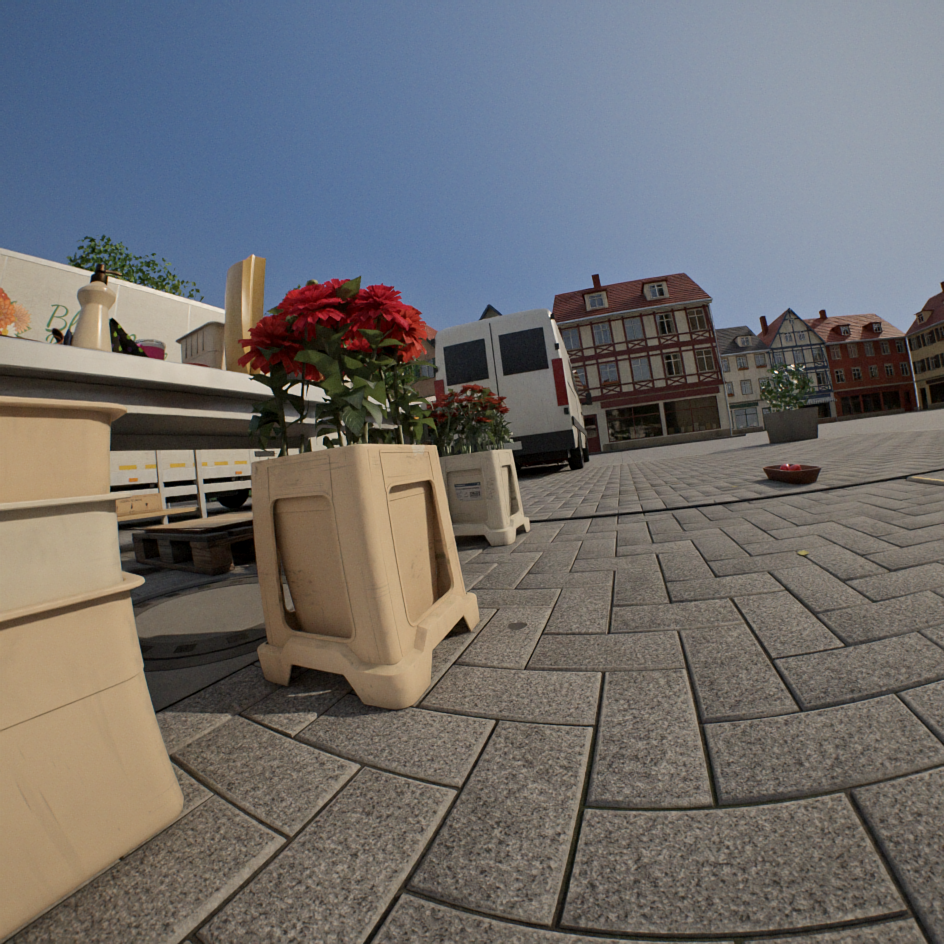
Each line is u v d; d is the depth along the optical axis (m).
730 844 0.164
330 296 0.521
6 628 0.121
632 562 0.892
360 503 0.436
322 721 0.374
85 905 0.086
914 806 0.122
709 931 0.108
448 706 0.406
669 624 0.538
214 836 0.184
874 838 0.120
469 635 0.608
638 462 5.851
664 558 0.879
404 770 0.297
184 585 0.991
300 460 0.461
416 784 0.277
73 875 0.095
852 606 0.429
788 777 0.203
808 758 0.213
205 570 1.127
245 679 0.460
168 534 1.238
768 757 0.232
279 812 0.227
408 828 0.224
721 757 0.252
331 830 0.216
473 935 0.131
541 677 0.452
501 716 0.380
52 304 2.149
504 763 0.300
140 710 0.197
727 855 0.157
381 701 0.405
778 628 0.439
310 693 0.436
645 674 0.416
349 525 0.437
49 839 0.094
